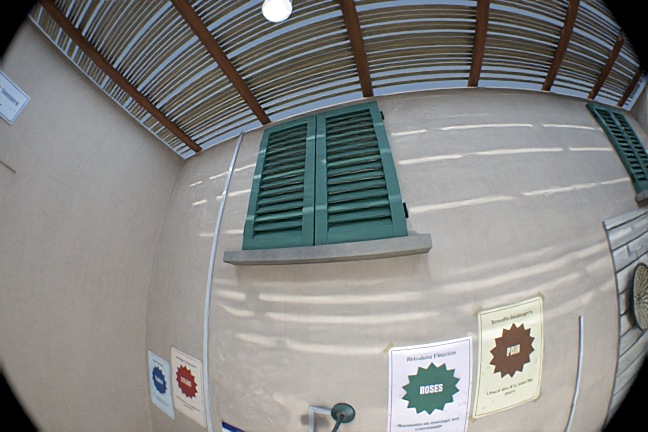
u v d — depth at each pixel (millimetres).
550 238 471
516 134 673
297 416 536
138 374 744
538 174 572
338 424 423
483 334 468
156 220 1225
